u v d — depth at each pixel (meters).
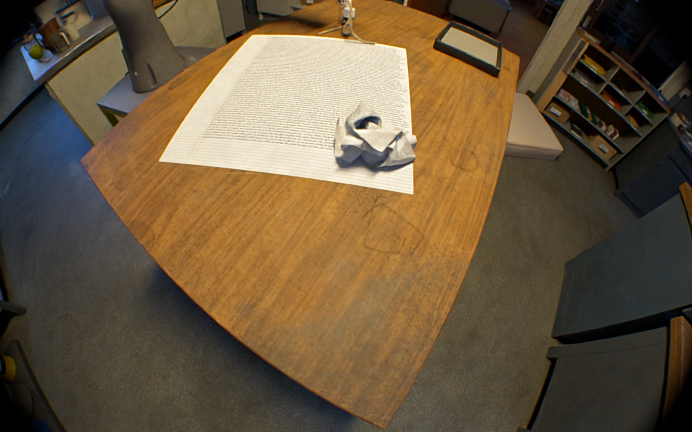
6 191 1.203
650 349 0.461
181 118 0.462
